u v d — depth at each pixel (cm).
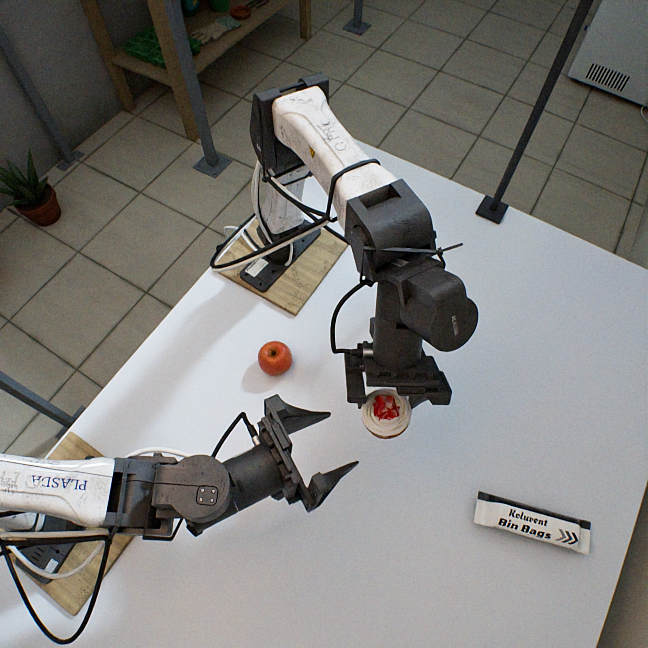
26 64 184.3
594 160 224.9
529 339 91.3
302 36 269.5
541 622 68.5
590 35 228.3
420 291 43.2
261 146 58.3
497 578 71.5
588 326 92.8
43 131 206.4
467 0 294.9
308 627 68.4
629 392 86.1
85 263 193.8
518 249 101.7
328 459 80.3
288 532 74.7
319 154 49.7
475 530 74.9
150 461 49.2
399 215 45.0
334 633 68.0
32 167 182.7
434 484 78.4
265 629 68.2
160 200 210.2
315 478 47.4
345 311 94.0
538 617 68.8
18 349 174.9
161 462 49.4
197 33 219.1
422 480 78.7
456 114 239.3
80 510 43.0
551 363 88.9
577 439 81.9
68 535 47.4
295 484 48.2
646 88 232.7
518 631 68.0
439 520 75.7
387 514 76.1
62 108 209.1
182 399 85.2
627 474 79.0
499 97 246.7
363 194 46.3
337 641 67.5
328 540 74.2
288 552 73.3
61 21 187.9
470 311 43.8
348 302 95.0
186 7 224.7
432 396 51.0
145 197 211.1
